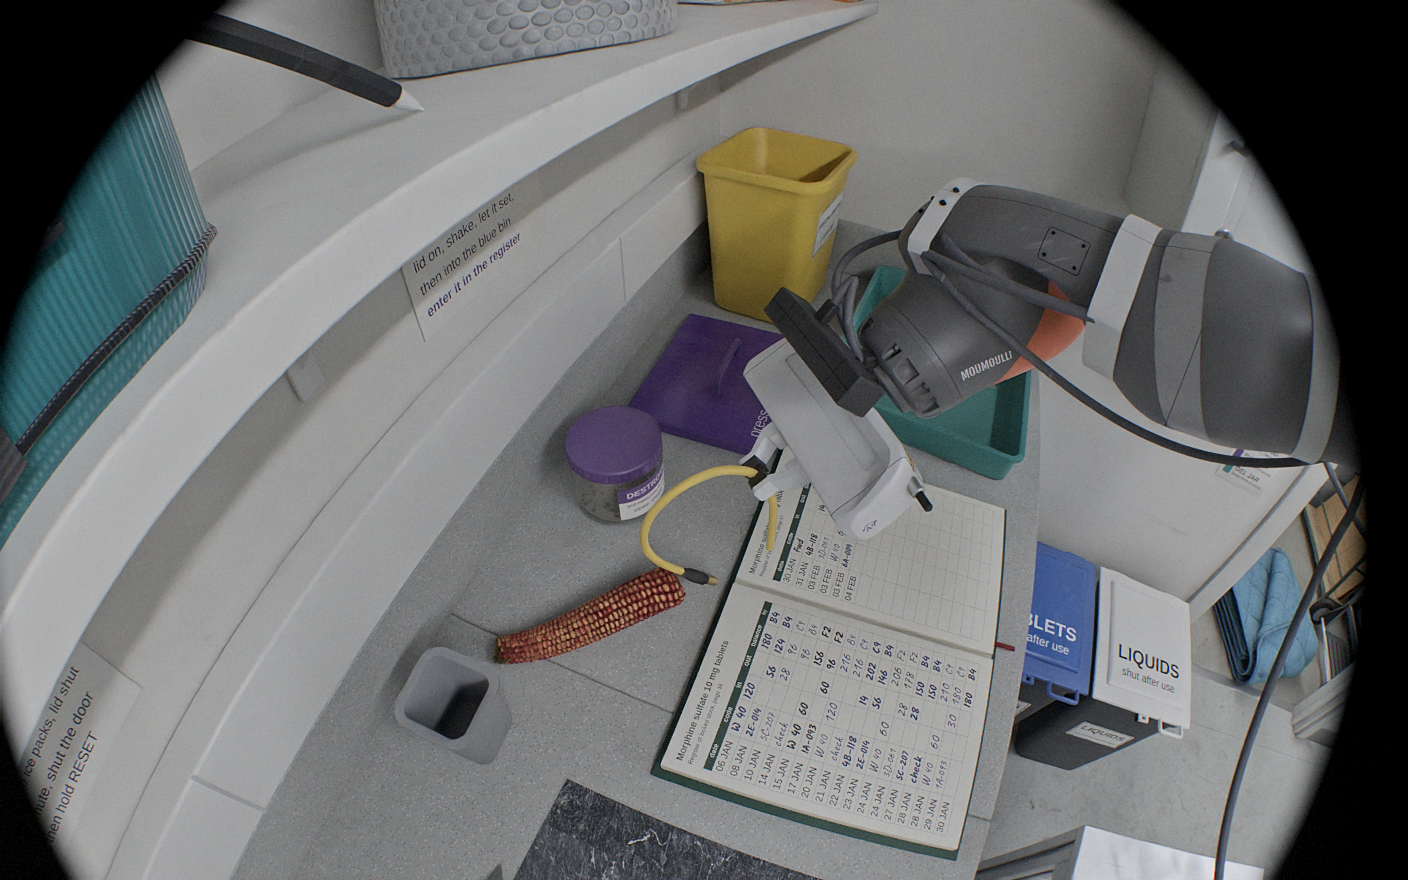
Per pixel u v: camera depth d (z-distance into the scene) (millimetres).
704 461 765
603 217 697
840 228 955
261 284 110
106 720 265
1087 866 489
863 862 490
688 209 811
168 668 323
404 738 567
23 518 74
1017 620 624
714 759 541
